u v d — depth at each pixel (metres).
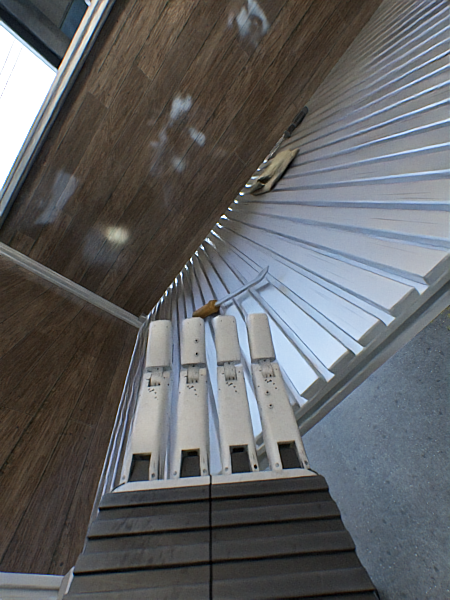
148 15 0.630
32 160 0.704
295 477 0.076
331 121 0.502
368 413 0.859
